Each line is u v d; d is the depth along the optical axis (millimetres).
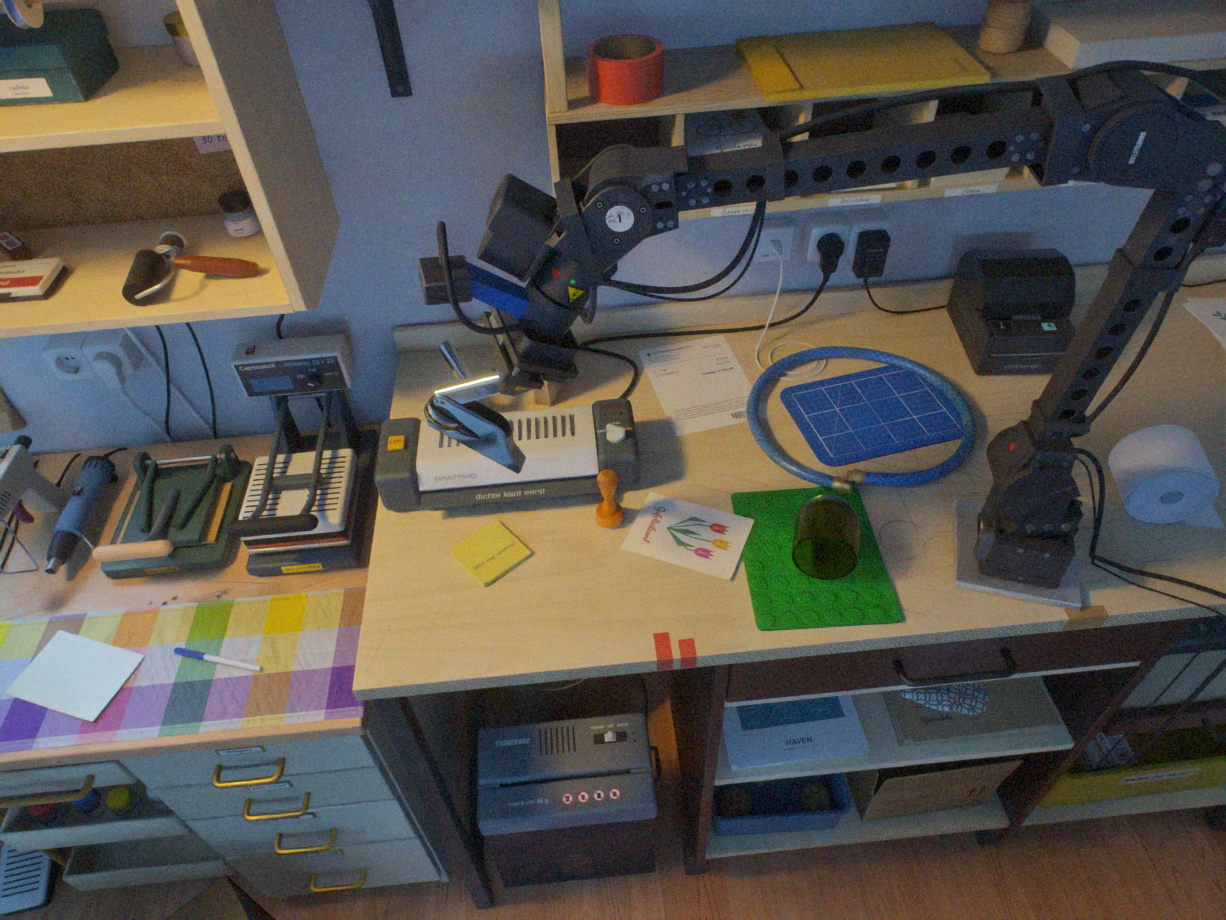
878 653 1038
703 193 693
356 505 1312
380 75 1094
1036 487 896
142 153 1127
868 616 989
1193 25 991
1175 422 1194
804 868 1645
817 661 1040
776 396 1272
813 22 1091
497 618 1017
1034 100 667
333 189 1201
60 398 1430
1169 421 1196
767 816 1468
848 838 1536
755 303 1379
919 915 1577
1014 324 1242
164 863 1620
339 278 1307
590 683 1689
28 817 1464
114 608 1251
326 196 1171
